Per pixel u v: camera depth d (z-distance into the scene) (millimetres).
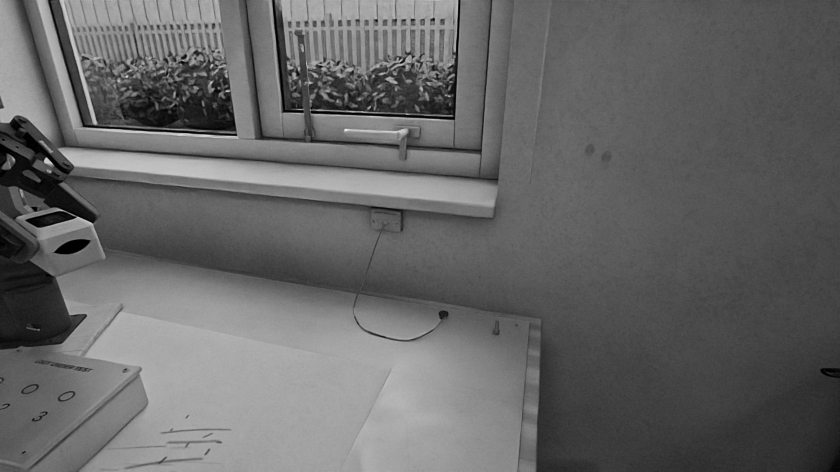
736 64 569
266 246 920
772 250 643
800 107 567
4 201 563
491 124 826
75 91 1122
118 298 760
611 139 649
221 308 734
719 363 735
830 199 597
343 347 639
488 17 775
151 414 511
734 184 624
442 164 884
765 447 770
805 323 669
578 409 853
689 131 615
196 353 619
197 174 886
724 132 603
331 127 946
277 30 907
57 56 1074
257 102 978
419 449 472
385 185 818
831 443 731
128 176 917
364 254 856
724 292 687
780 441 757
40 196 339
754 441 772
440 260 813
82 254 309
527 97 660
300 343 646
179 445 471
